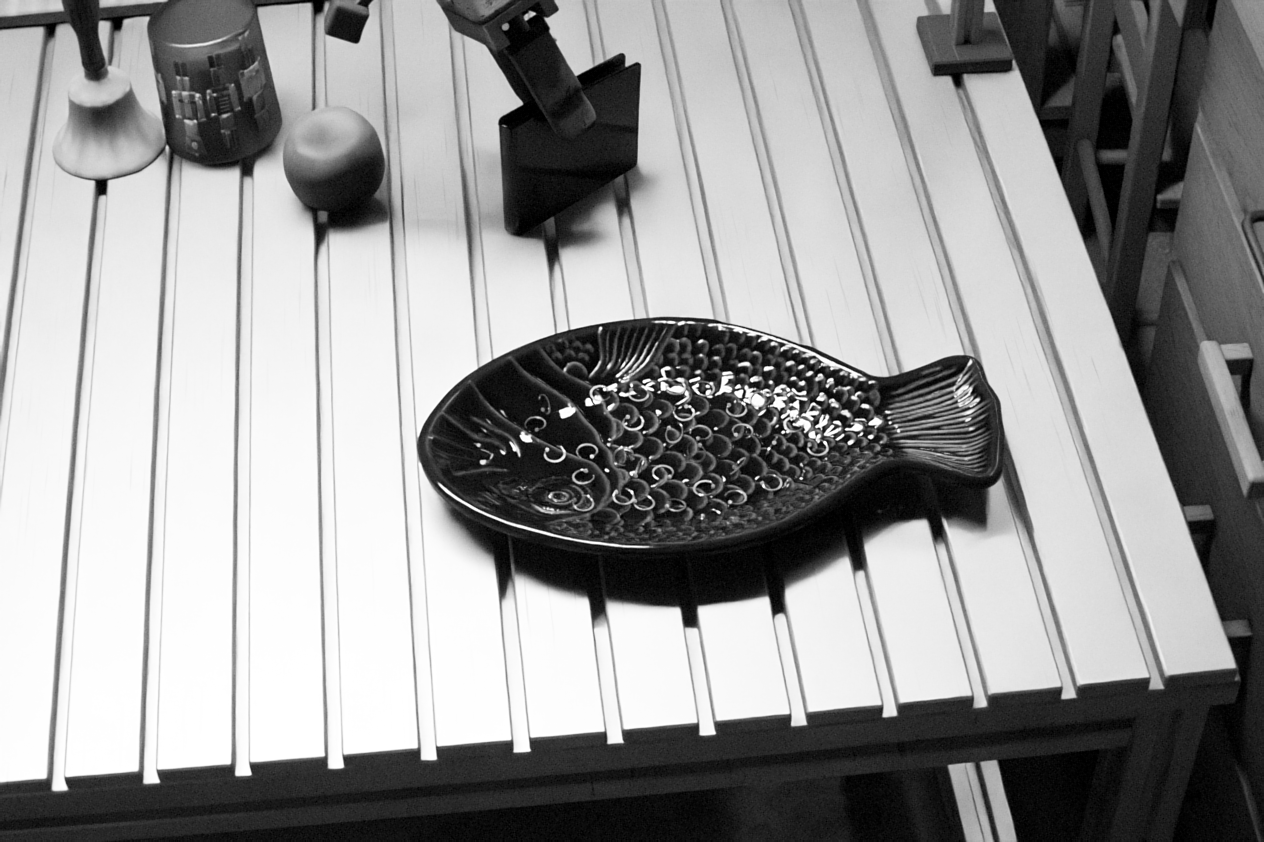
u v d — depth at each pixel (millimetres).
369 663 1317
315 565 1369
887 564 1366
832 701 1296
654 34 1730
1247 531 1703
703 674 1325
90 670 1314
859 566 1381
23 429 1449
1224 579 1768
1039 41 2573
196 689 1305
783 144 1638
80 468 1442
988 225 1576
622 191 1622
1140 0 2330
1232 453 1611
